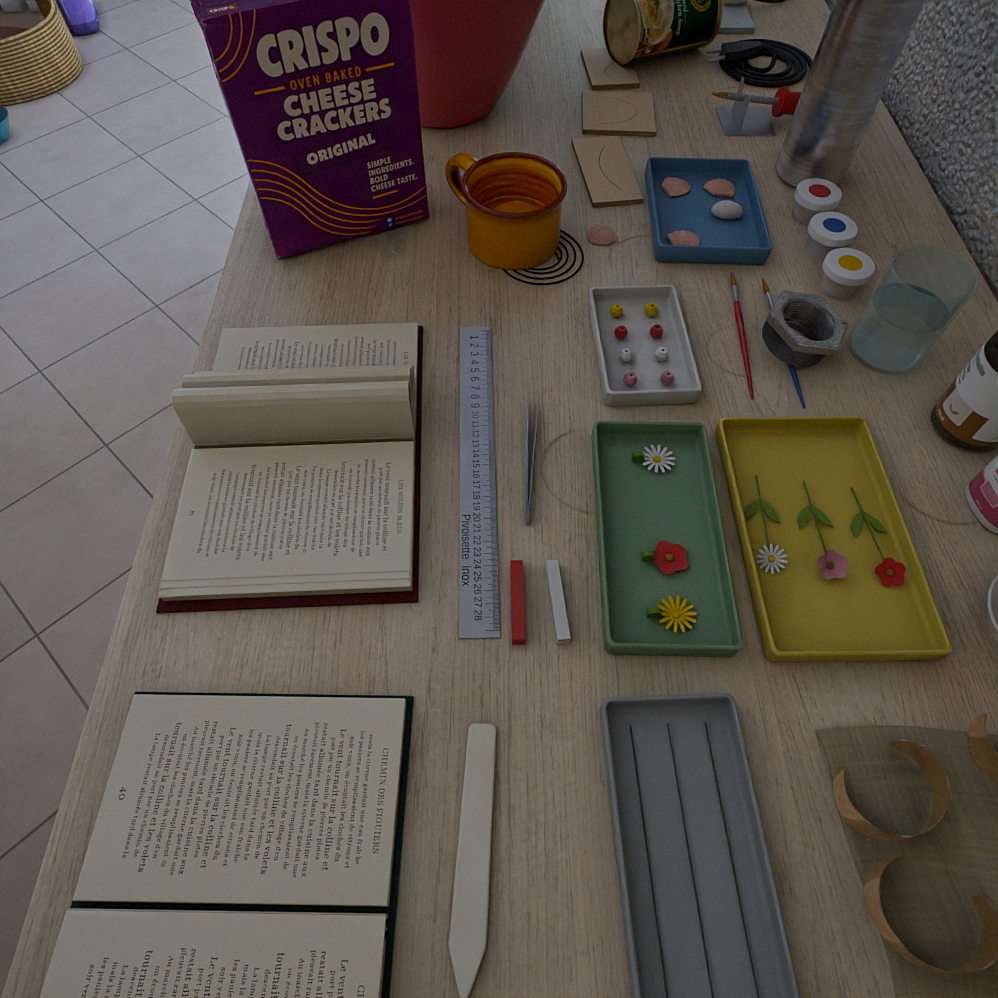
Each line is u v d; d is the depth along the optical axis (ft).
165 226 6.206
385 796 1.339
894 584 1.601
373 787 1.348
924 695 1.480
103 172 6.643
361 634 1.553
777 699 1.475
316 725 1.411
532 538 1.685
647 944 1.232
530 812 1.356
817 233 2.161
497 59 2.411
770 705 1.469
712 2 2.754
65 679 3.996
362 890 1.255
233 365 1.941
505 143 2.589
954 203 2.391
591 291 2.070
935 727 1.445
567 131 2.633
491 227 2.090
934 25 2.490
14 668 4.031
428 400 1.919
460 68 2.388
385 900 1.246
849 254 2.104
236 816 1.320
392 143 2.057
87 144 6.895
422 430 1.862
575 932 1.250
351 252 2.254
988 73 2.222
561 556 1.659
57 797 3.657
